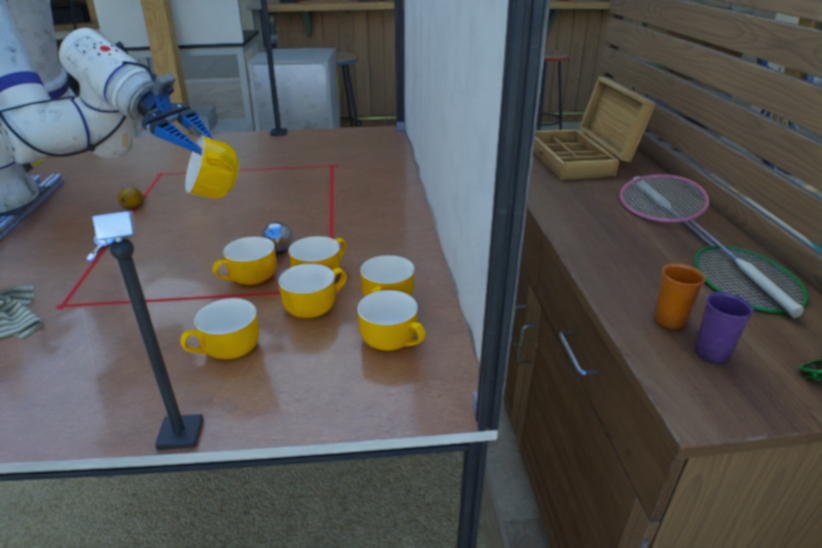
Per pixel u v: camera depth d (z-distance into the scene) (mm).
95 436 834
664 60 1683
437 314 1110
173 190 1653
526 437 1660
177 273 1245
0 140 1399
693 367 932
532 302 1527
